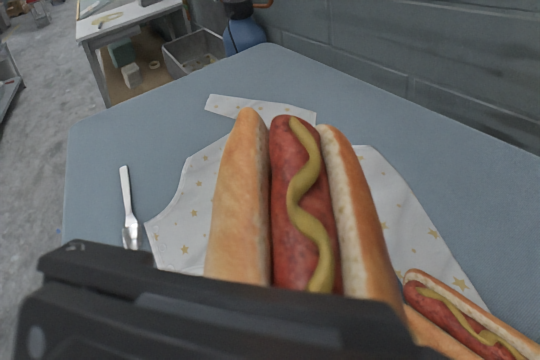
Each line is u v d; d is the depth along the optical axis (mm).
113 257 65
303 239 77
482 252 215
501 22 380
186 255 292
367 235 75
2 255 1107
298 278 70
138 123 551
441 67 481
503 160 278
